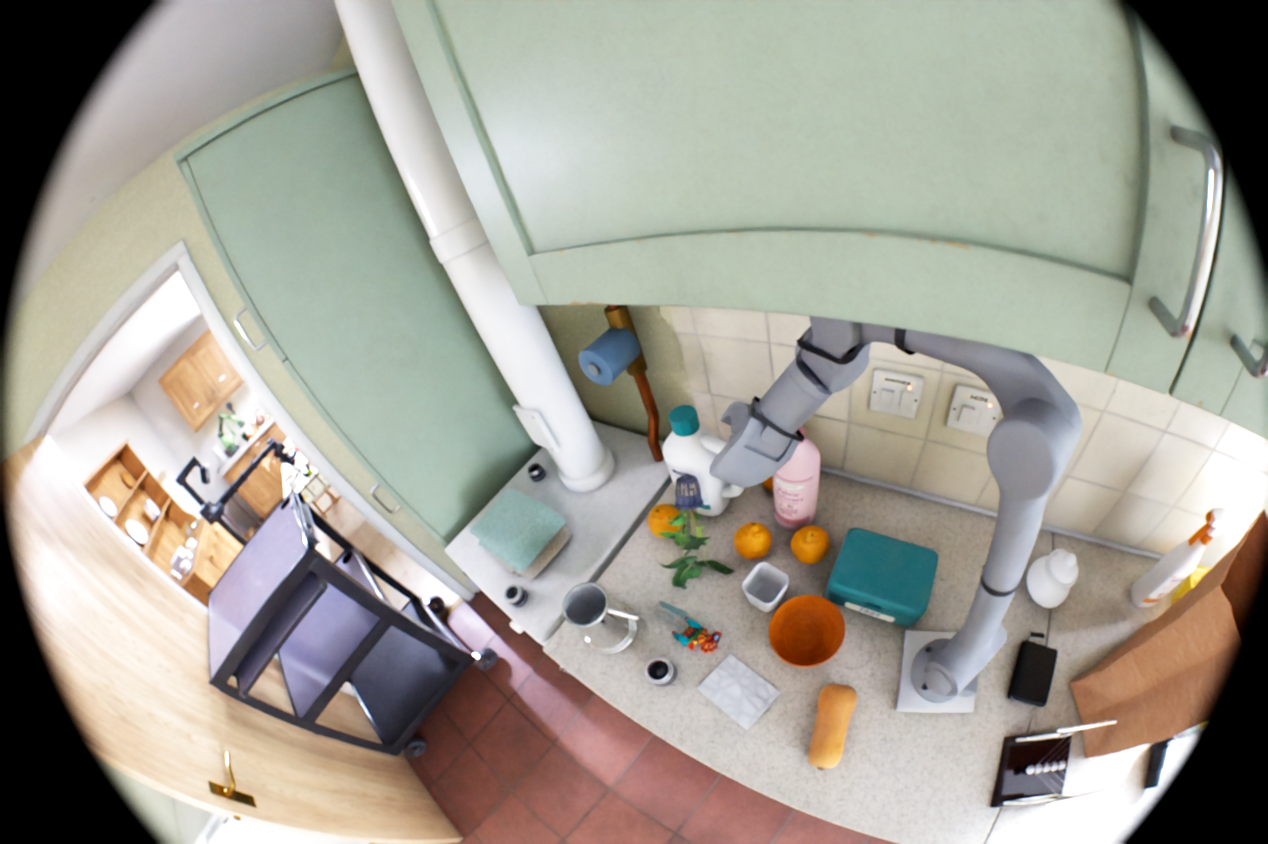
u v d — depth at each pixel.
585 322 0.924
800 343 0.408
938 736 0.315
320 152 0.516
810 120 0.155
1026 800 0.139
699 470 0.670
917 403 0.515
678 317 0.730
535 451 1.237
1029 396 0.189
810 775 0.353
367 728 1.091
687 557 0.658
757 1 0.115
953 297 0.164
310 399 0.663
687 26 0.144
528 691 1.343
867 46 0.106
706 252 0.251
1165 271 0.053
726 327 0.678
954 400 0.465
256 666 0.602
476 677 1.431
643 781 0.969
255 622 0.639
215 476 2.694
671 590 0.667
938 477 0.580
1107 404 0.275
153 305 1.066
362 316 0.725
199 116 0.360
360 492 1.277
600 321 0.888
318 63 0.617
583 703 1.263
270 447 1.537
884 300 0.196
